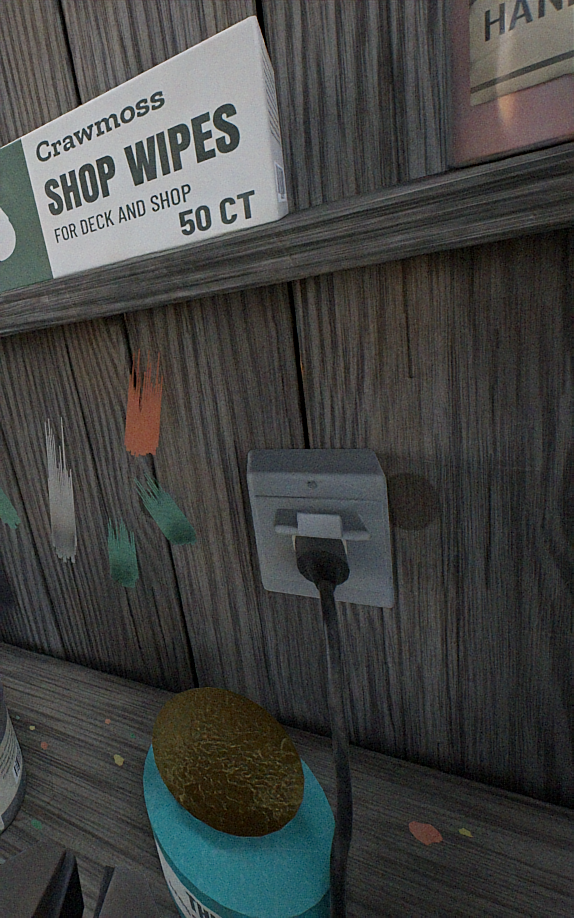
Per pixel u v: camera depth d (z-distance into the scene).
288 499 0.353
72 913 0.072
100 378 0.461
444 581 0.362
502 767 0.388
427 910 0.322
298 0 0.292
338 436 0.366
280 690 0.476
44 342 0.480
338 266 0.173
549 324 0.284
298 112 0.311
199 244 0.198
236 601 0.467
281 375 0.373
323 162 0.313
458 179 0.150
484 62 0.187
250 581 0.451
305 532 0.287
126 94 0.227
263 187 0.207
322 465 0.349
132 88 0.224
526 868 0.329
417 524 0.358
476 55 0.189
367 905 0.332
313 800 0.332
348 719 0.447
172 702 0.385
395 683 0.411
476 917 0.314
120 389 0.453
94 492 0.514
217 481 0.433
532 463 0.310
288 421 0.382
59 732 0.517
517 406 0.304
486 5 0.182
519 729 0.371
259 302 0.363
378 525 0.326
